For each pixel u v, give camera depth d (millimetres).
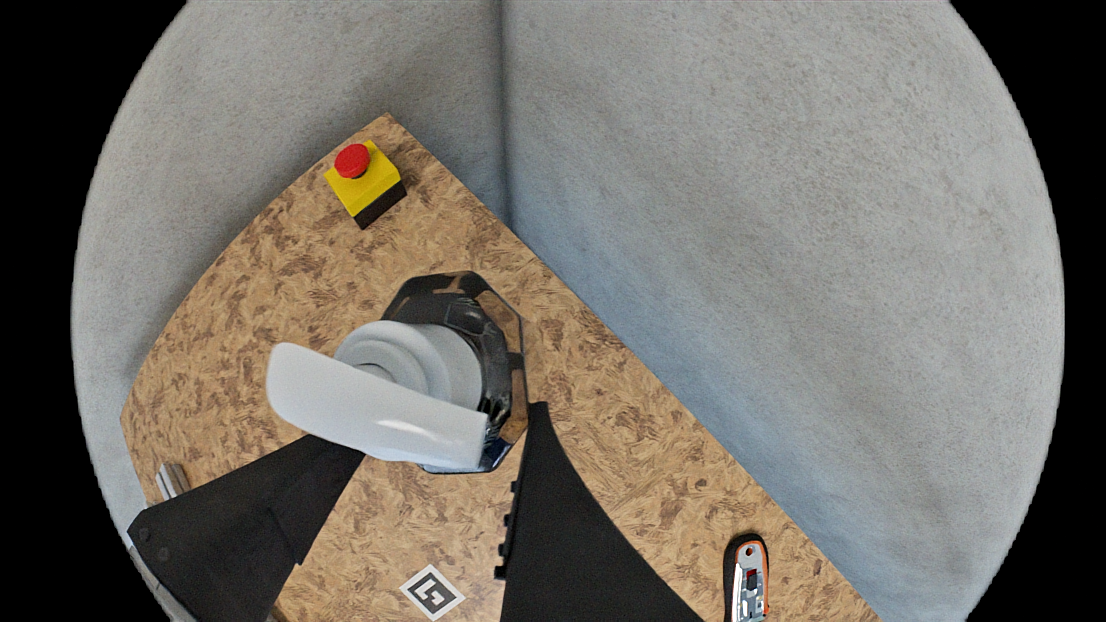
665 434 378
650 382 392
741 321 618
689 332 786
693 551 345
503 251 416
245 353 353
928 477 399
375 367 67
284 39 277
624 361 395
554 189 814
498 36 537
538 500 74
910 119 201
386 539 321
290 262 390
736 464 375
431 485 343
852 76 223
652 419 381
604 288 973
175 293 378
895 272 314
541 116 649
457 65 537
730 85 338
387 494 335
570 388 383
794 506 908
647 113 463
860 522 653
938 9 87
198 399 327
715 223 516
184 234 340
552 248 1056
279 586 54
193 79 203
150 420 300
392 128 454
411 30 413
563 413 376
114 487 291
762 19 249
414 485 341
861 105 236
